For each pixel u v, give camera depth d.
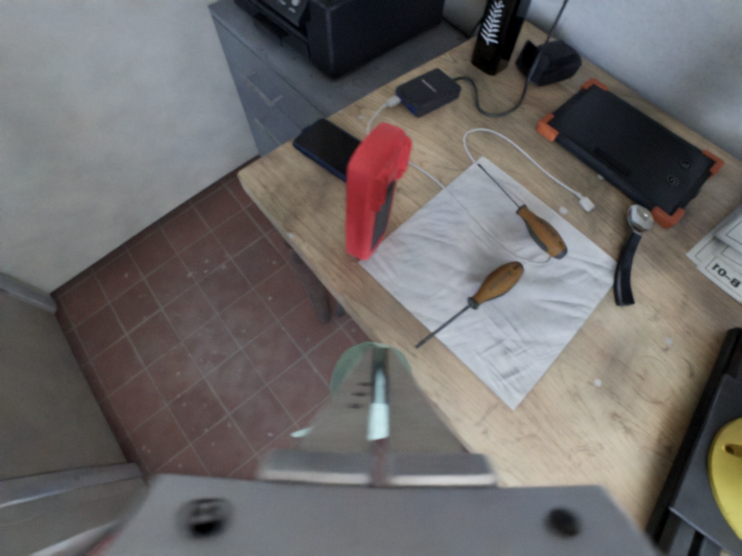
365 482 0.090
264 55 0.853
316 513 0.074
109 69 0.938
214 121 1.292
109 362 1.224
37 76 0.850
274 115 1.058
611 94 0.651
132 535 0.067
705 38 0.567
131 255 1.382
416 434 0.113
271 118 1.096
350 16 0.697
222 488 0.080
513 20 0.582
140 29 0.918
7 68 0.809
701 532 0.366
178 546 0.065
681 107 0.643
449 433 0.114
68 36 0.834
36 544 0.671
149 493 0.077
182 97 1.139
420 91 0.625
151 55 0.982
